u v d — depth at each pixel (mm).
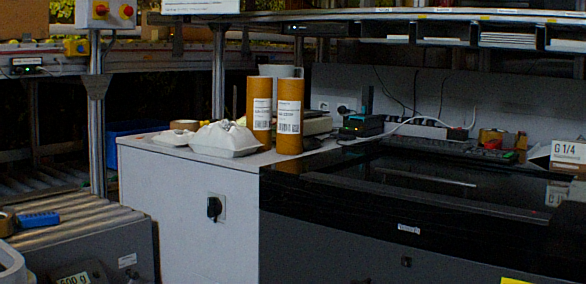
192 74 3008
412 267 1106
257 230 1373
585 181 1230
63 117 2366
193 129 1769
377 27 1811
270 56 2680
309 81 4038
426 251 1082
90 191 1891
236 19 2038
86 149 2255
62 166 2174
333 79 2264
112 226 1488
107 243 1459
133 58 1983
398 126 1944
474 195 1141
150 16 2028
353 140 1793
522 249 949
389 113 2119
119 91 2625
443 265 1061
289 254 1315
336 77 2254
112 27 1735
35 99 2166
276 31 2691
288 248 1315
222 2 1800
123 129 2442
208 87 3160
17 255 652
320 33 1823
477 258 1009
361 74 2177
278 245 1334
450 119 1961
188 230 1548
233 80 3336
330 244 1234
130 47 1963
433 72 1981
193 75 3016
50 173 2080
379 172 1198
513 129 1812
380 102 2138
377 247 1156
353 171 1366
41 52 1648
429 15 1556
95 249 1425
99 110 1836
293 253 1307
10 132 2137
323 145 1678
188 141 1535
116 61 1919
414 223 1090
